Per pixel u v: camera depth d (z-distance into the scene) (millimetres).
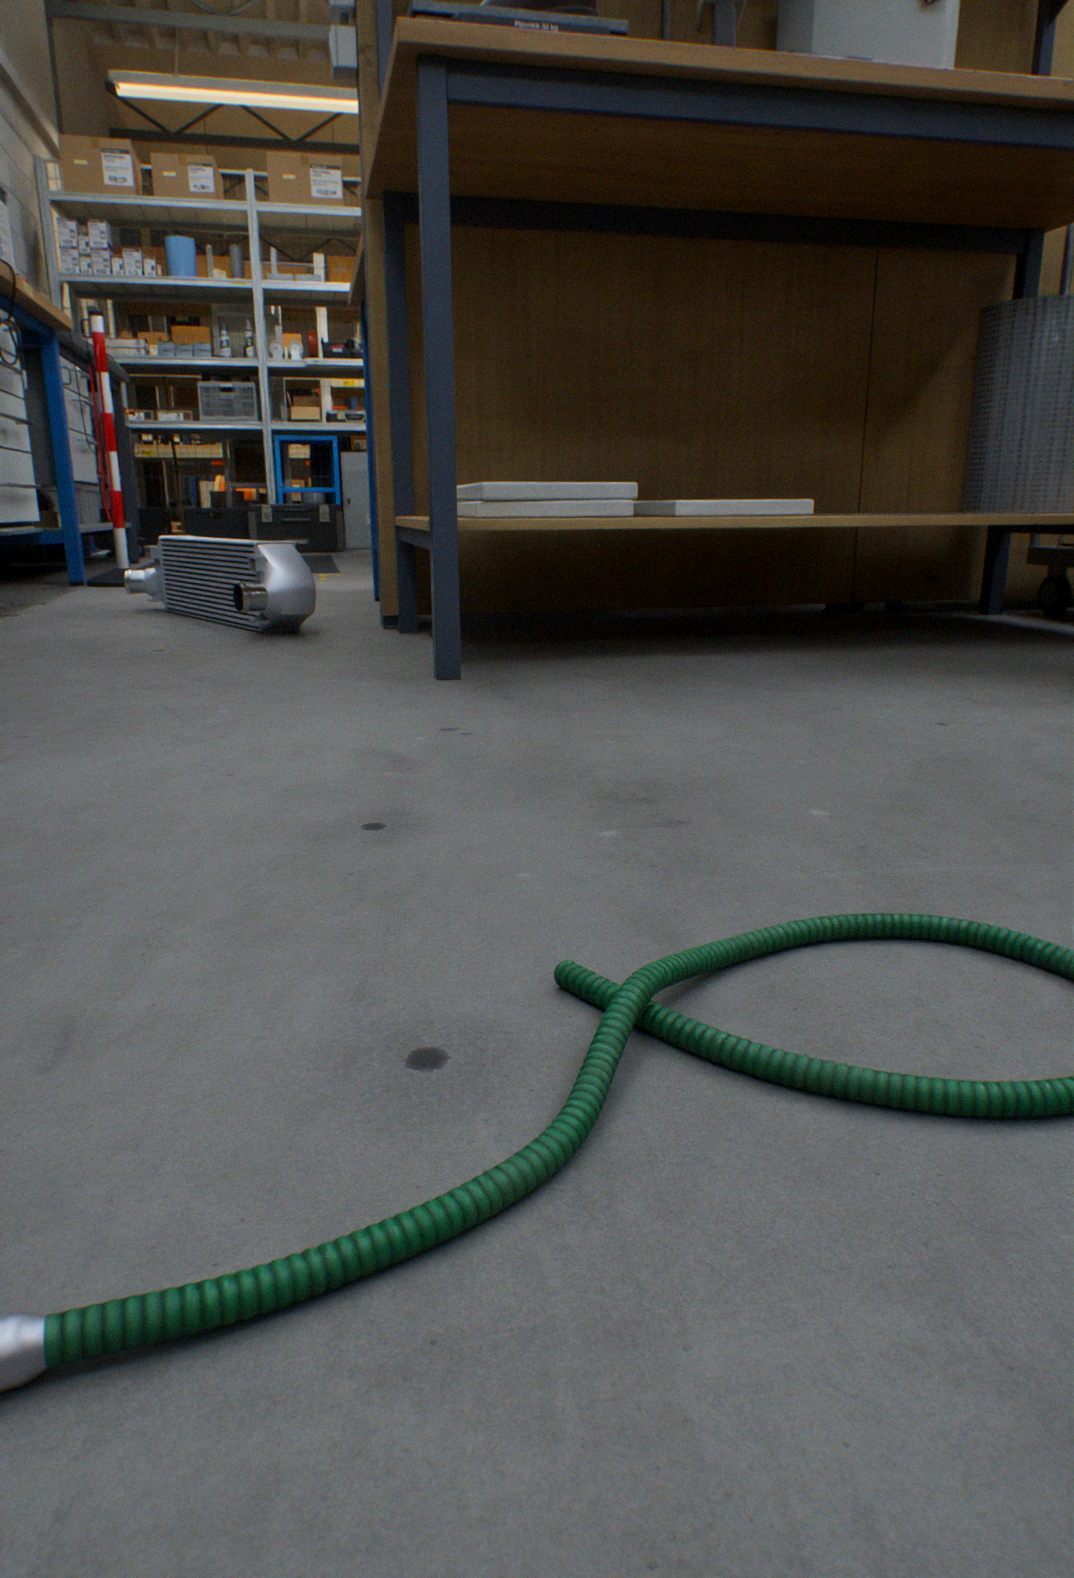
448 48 1402
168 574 2701
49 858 817
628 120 1668
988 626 2328
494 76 1451
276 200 6258
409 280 2163
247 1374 329
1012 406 2236
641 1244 386
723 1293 362
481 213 2086
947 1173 427
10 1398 321
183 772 1081
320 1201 411
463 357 2225
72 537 3654
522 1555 272
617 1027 497
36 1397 321
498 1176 401
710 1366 331
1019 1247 384
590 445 2331
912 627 2317
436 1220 380
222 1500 287
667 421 2355
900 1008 566
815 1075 478
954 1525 279
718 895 732
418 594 2332
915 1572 267
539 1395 321
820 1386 324
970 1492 289
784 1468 296
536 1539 276
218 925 684
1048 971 610
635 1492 289
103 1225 398
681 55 1462
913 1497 287
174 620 2546
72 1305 358
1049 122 1638
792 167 1905
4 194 5682
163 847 842
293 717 1361
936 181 1993
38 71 6707
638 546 2414
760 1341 341
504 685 1596
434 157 1453
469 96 1450
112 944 655
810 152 1824
